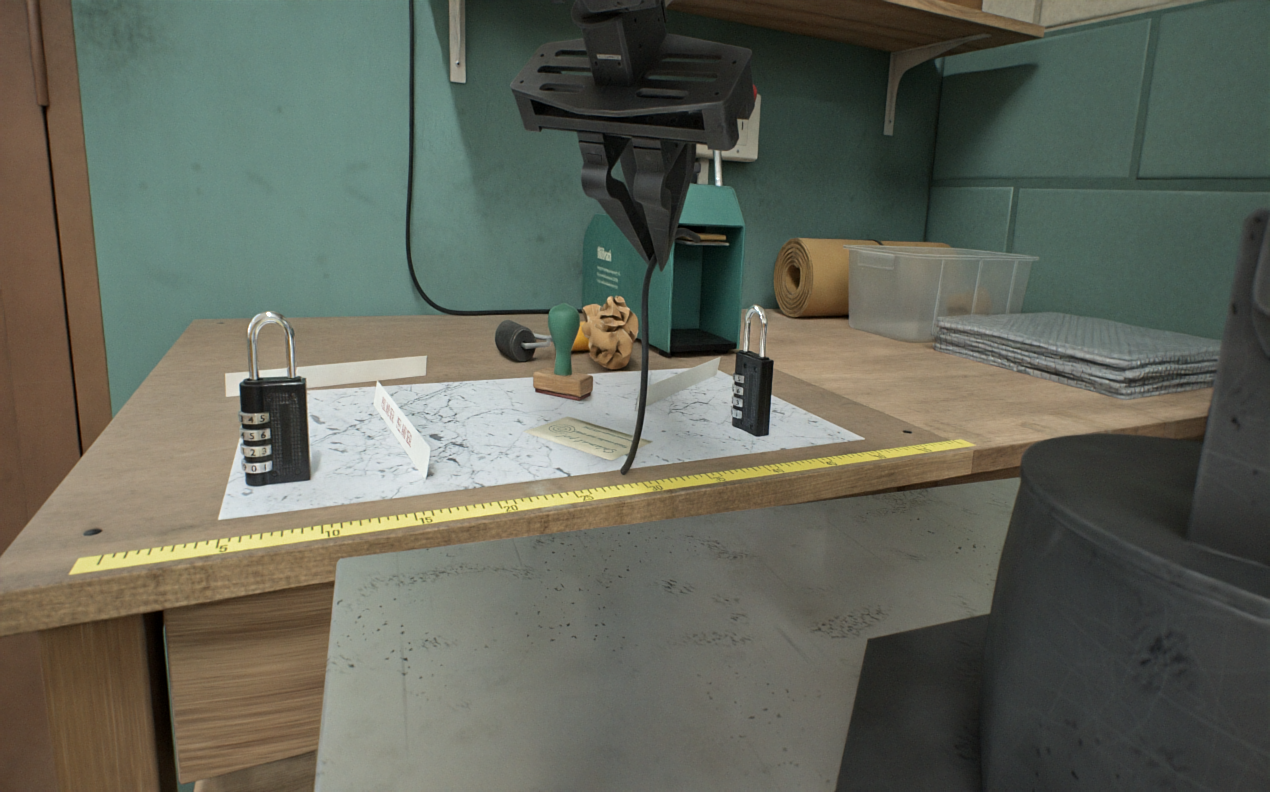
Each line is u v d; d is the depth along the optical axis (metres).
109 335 0.886
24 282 0.843
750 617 0.299
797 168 1.293
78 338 0.873
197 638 0.378
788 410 0.658
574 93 0.410
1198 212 1.007
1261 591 0.138
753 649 0.278
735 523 0.387
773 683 0.259
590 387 0.660
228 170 0.911
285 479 0.437
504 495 0.441
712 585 0.323
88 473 0.437
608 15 0.374
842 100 1.311
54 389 0.873
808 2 1.045
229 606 0.382
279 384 0.426
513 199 1.077
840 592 0.323
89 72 0.834
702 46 0.402
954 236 1.390
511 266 1.093
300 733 0.411
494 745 0.222
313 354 0.767
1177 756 0.145
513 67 1.044
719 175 0.923
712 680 0.259
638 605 0.303
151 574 0.337
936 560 0.358
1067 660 0.168
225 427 0.531
